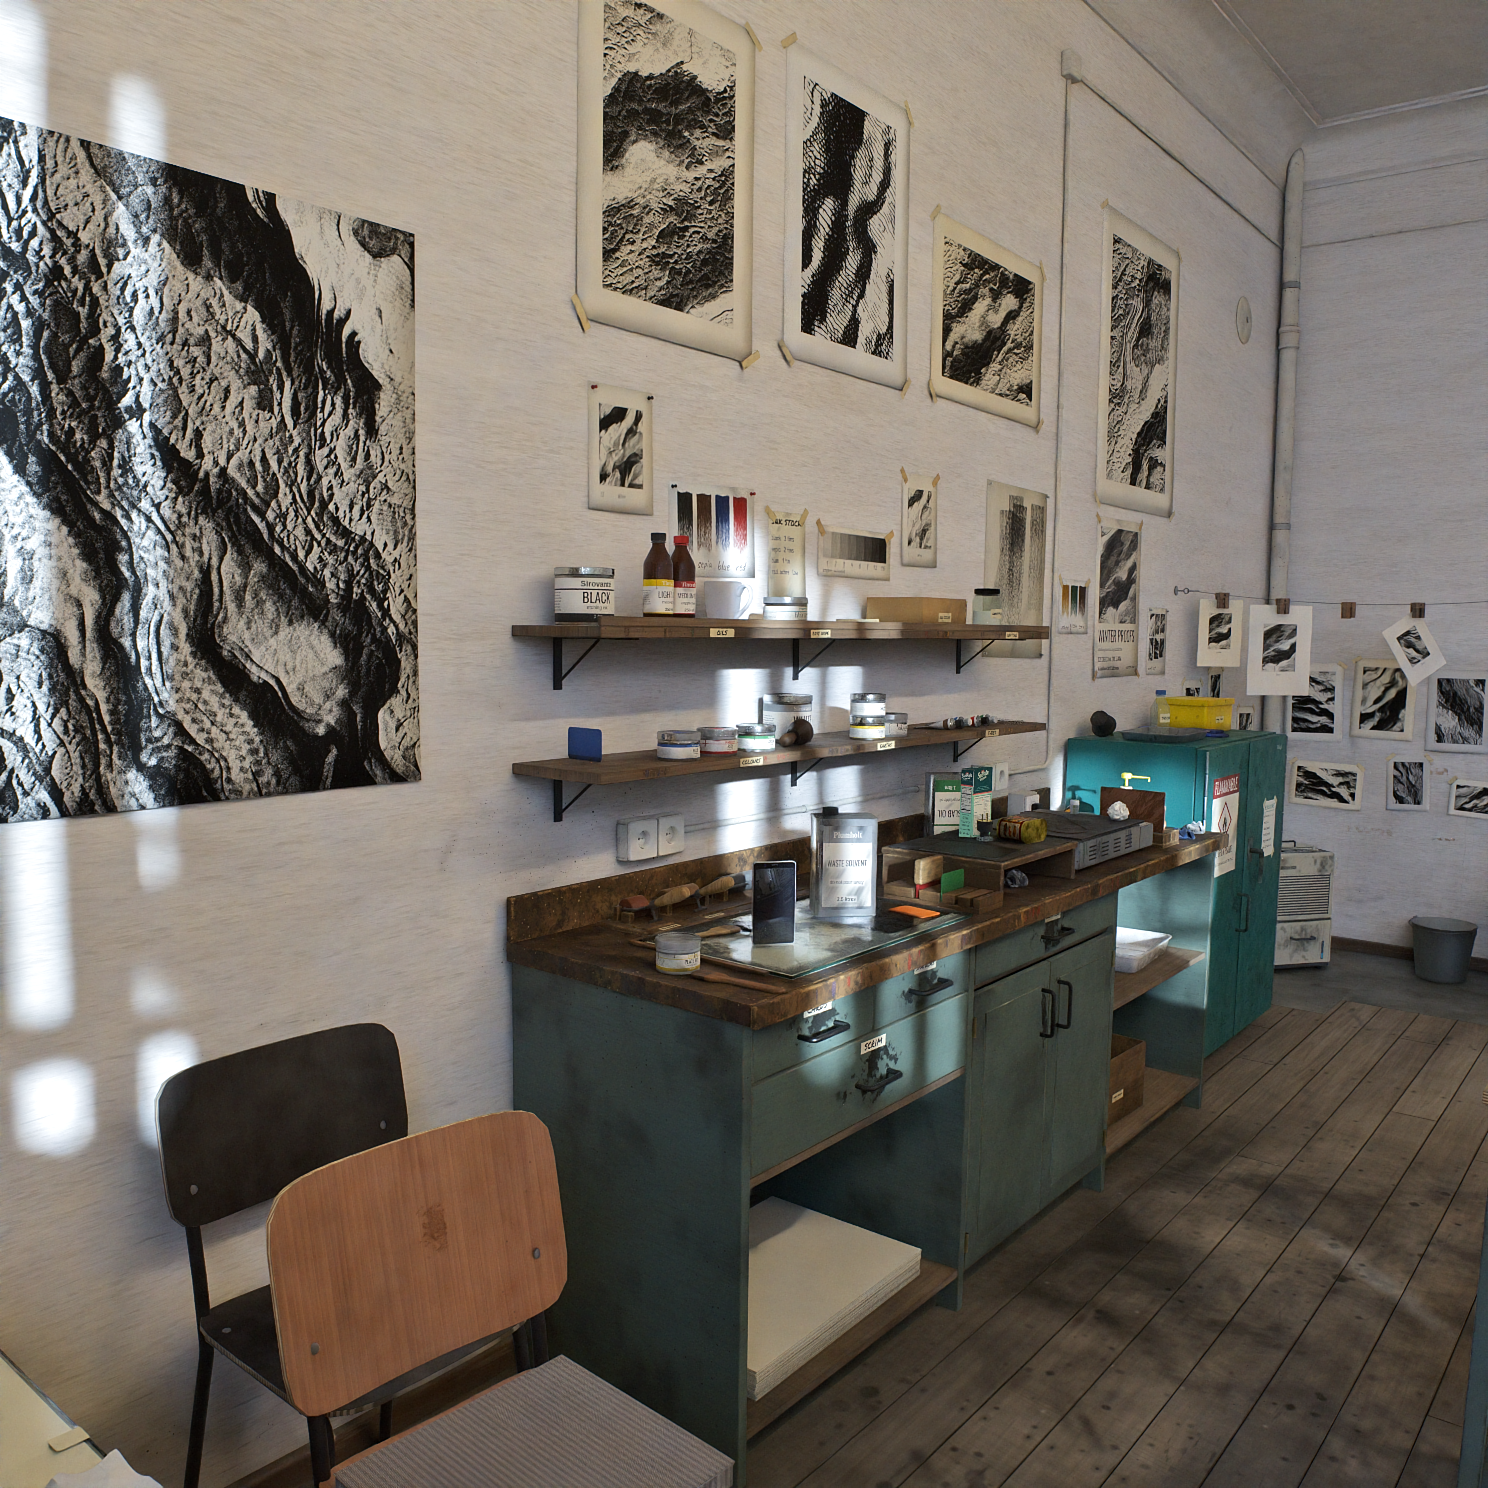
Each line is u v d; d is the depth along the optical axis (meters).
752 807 3.045
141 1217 1.918
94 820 1.825
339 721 2.131
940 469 3.617
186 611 1.907
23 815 1.737
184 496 1.891
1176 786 4.126
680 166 2.684
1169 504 5.007
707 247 2.770
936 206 3.500
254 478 1.979
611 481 2.594
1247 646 5.925
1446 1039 4.657
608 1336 2.348
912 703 3.587
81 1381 1.857
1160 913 4.000
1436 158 5.491
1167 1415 2.387
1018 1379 2.507
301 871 2.100
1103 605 4.573
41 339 1.712
